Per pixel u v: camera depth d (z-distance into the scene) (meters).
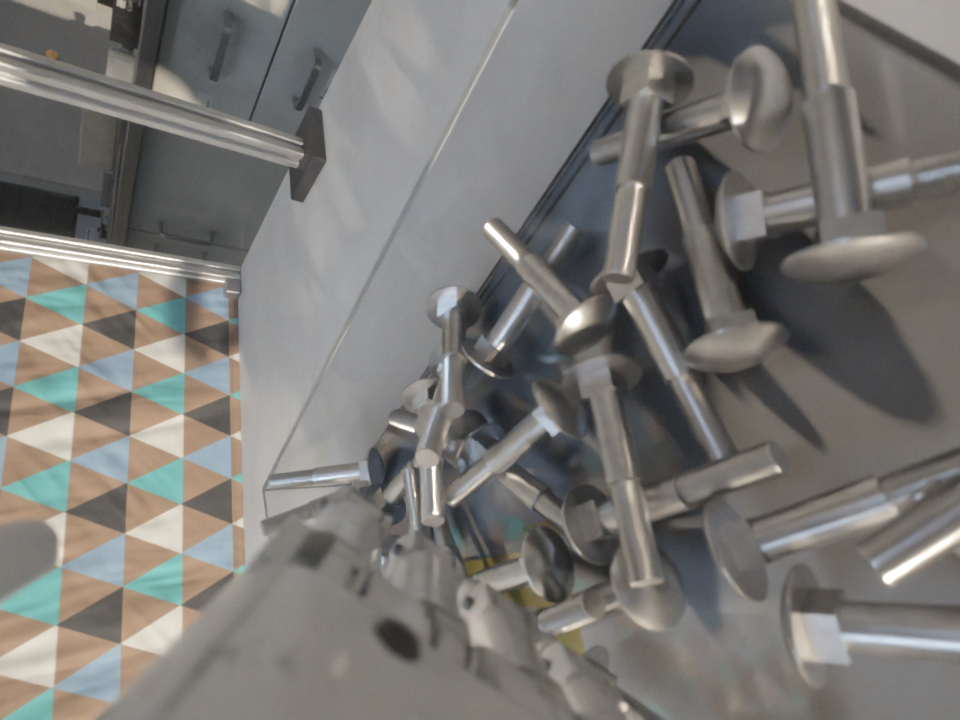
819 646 0.107
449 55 0.297
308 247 0.468
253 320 0.605
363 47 0.401
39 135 1.611
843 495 0.109
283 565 0.062
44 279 0.556
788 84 0.127
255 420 0.568
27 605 0.452
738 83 0.122
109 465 0.528
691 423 0.141
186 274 0.643
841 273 0.102
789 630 0.105
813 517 0.112
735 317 0.128
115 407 0.550
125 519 0.518
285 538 0.070
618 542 0.165
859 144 0.104
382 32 0.375
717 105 0.134
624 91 0.152
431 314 0.236
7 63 0.340
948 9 0.119
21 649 0.439
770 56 0.125
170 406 0.582
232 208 1.217
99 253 0.581
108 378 0.557
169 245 1.291
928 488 0.090
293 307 0.490
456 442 0.212
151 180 1.095
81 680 0.453
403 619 0.065
